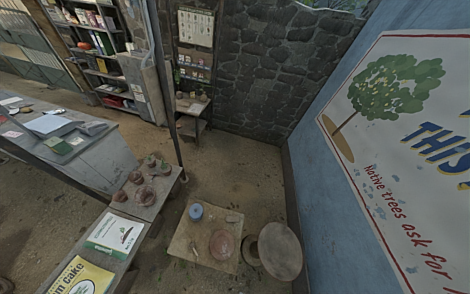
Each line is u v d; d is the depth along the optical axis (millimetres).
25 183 1429
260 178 2179
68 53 2225
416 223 577
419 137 650
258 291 1185
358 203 888
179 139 2481
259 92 2074
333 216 1062
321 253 1060
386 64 926
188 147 2379
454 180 501
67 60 2127
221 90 2201
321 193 1284
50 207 1324
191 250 928
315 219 1256
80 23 1722
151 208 1146
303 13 1296
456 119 535
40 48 2187
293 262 888
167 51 1899
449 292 437
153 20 580
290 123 2354
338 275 863
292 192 1822
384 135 832
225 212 1177
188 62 1862
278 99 2081
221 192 1882
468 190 461
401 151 716
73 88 2808
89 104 2666
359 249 789
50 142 892
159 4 1510
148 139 2338
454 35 595
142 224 1002
